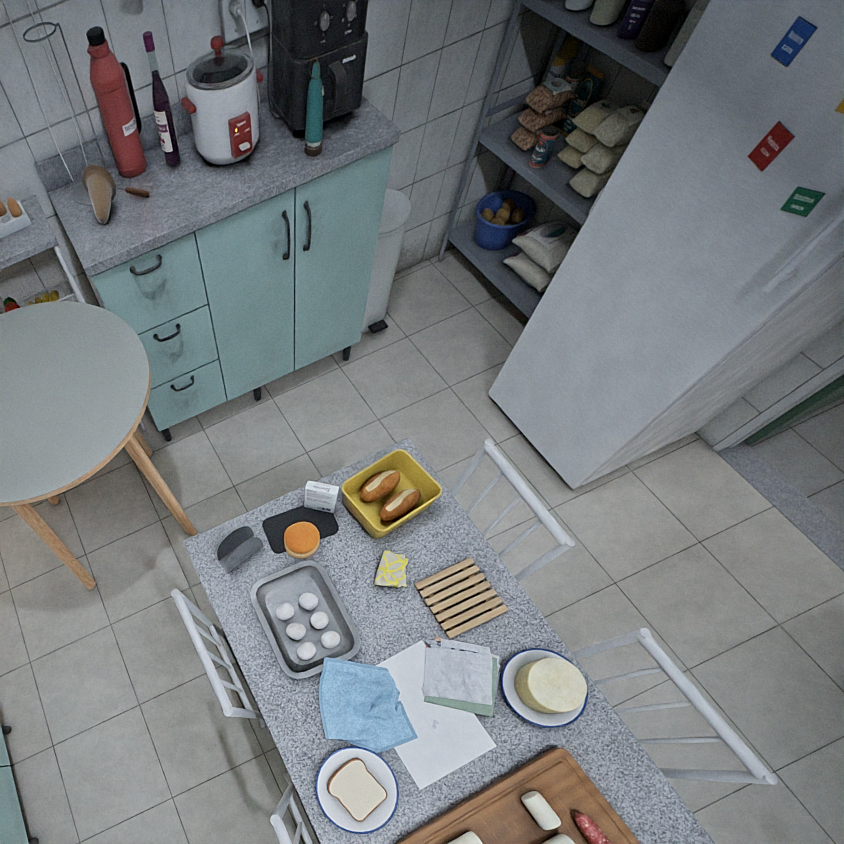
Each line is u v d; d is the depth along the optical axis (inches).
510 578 37.93
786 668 59.92
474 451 76.27
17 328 55.50
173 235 52.15
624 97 62.56
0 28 44.79
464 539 39.56
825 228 34.74
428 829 31.72
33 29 45.71
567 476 69.80
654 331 50.21
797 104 34.59
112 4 46.45
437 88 65.80
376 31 57.25
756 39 35.03
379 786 33.17
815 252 36.97
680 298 46.70
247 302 64.38
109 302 56.17
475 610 36.84
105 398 49.97
